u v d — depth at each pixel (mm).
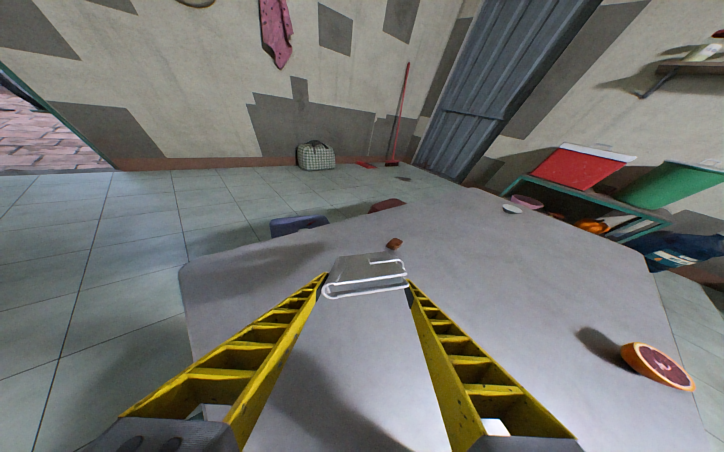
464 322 278
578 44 1289
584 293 381
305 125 1701
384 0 1326
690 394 247
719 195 1158
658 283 1266
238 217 1078
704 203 1207
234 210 1127
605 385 238
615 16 1148
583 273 441
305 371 197
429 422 181
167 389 57
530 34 1484
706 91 1051
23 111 1904
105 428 401
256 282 274
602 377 246
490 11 1581
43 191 978
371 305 275
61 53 853
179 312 613
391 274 145
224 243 895
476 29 1676
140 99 1077
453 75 1964
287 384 186
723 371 782
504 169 1956
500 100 1793
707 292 1279
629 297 396
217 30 1037
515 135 1763
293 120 1613
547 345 270
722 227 1199
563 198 1711
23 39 788
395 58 1676
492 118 1901
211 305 236
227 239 920
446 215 576
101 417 412
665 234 1377
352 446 160
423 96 2182
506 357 246
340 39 1361
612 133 1350
